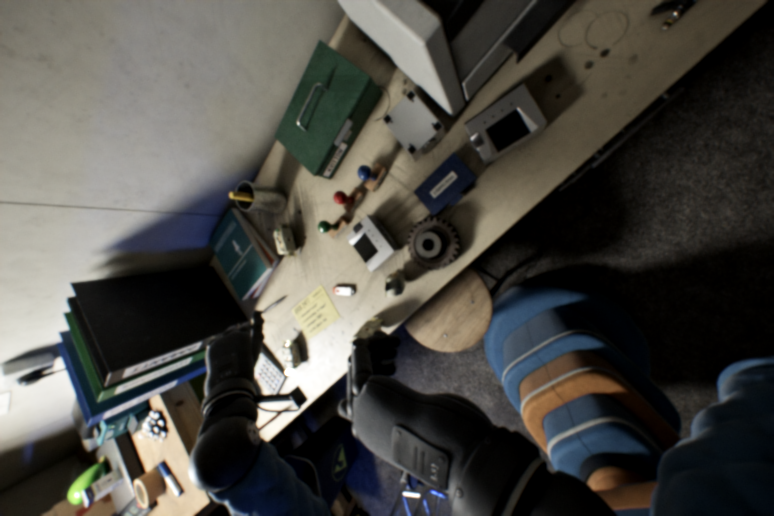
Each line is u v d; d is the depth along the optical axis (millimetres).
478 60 373
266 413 797
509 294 1034
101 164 480
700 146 838
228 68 500
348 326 622
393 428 162
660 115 873
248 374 374
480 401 1235
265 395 359
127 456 890
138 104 451
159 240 687
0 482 1047
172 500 815
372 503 1594
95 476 878
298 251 676
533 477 123
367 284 587
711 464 124
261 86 565
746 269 816
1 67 334
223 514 1483
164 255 736
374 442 177
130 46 394
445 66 334
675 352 907
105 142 460
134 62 410
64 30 344
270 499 294
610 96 370
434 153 492
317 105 530
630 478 417
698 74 826
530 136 406
